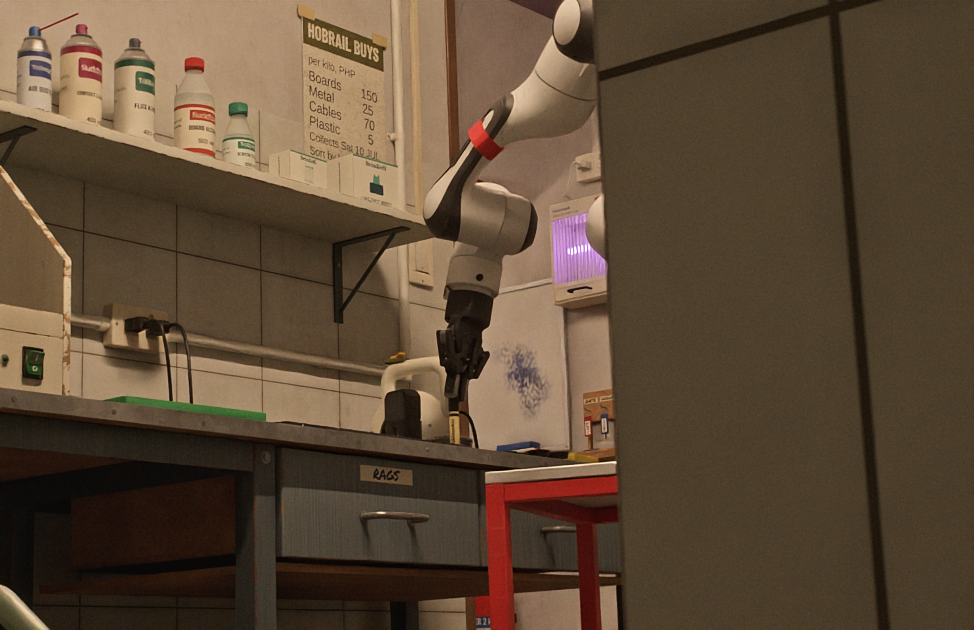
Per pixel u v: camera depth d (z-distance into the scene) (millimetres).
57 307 2209
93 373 2879
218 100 3200
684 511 423
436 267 3613
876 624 389
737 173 427
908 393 392
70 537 2792
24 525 2651
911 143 400
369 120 3516
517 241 2836
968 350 384
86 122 2810
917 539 386
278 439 2340
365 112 3511
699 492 422
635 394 437
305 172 3154
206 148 2953
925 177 396
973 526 378
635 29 452
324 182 3193
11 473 2574
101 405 2117
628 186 447
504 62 5041
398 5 3621
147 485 2461
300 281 3293
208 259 3119
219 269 3136
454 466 2653
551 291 4807
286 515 2359
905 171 399
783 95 422
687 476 424
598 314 4713
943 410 386
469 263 2888
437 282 3608
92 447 2132
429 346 3557
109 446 2152
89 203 2928
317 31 3436
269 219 3193
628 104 450
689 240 433
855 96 410
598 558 2899
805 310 410
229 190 3002
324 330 3323
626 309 442
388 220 3230
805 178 415
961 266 388
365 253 3449
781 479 408
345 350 3360
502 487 2307
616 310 444
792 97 421
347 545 2441
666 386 431
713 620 414
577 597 4630
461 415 3597
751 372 417
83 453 2120
